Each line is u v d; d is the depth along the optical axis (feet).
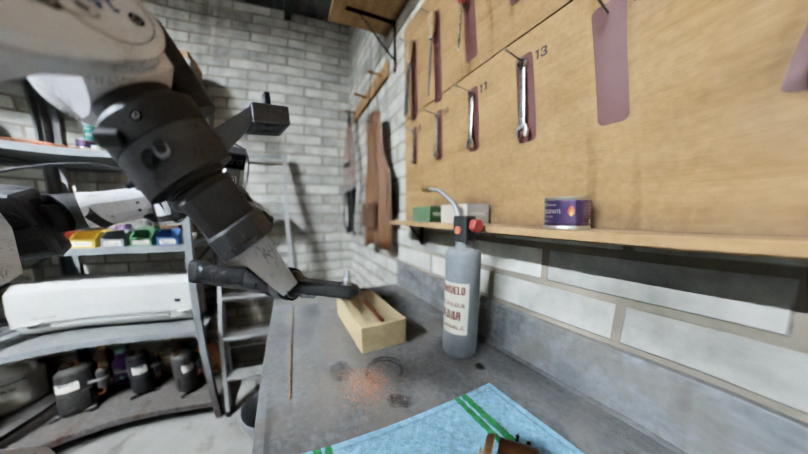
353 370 1.398
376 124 3.363
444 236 2.372
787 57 0.586
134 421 3.321
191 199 0.562
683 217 0.753
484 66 1.668
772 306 0.626
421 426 0.960
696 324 0.750
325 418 1.015
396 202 3.404
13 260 1.020
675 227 0.776
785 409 0.630
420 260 2.837
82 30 0.370
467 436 0.891
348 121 4.949
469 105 1.815
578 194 1.142
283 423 0.966
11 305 2.681
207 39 4.323
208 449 3.017
